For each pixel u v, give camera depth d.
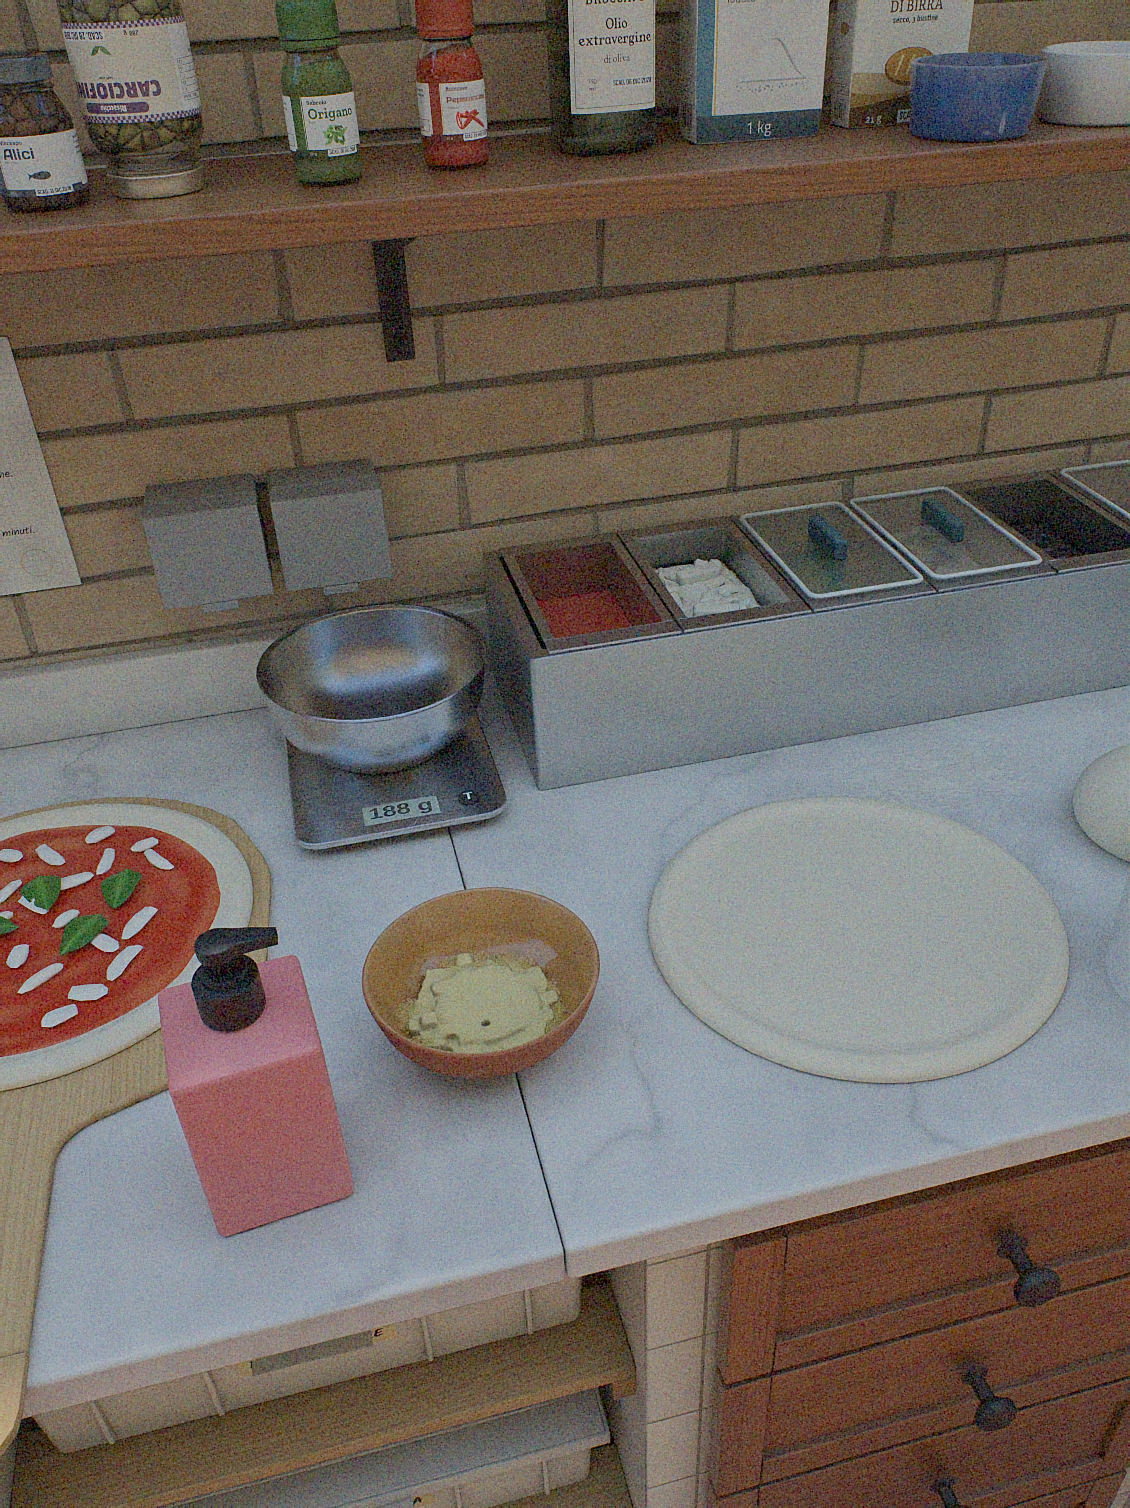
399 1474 0.974
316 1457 0.848
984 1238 0.817
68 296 0.919
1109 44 0.889
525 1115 0.739
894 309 1.088
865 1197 0.706
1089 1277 0.872
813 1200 0.694
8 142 0.717
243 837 0.961
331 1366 0.866
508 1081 0.759
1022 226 1.074
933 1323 0.852
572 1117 0.735
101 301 0.927
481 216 0.757
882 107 0.884
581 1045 0.781
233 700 1.118
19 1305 0.640
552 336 1.026
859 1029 0.776
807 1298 0.804
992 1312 0.872
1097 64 0.829
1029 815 0.957
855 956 0.829
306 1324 0.641
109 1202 0.698
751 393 1.099
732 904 0.876
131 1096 0.753
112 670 1.072
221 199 0.756
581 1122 0.732
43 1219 0.684
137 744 1.089
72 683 1.070
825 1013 0.788
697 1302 0.801
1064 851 0.920
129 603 1.066
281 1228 0.680
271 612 1.104
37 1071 0.761
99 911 0.885
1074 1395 0.984
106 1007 0.807
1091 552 1.122
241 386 0.986
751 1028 0.773
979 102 0.803
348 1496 0.962
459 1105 0.746
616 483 1.116
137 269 0.921
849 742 1.049
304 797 0.983
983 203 1.054
